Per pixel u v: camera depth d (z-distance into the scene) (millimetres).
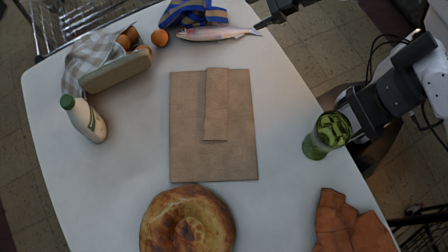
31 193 1558
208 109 791
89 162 753
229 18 893
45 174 741
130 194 730
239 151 762
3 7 1976
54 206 714
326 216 651
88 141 771
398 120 1531
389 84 515
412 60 466
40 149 762
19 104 1736
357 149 1480
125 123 787
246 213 718
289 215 716
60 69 841
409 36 821
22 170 1600
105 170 748
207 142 768
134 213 715
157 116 794
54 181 735
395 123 1526
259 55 852
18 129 1682
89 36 868
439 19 585
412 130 1693
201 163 752
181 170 746
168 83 823
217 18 840
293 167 754
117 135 777
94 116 696
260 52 855
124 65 677
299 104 806
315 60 1832
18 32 1926
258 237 700
